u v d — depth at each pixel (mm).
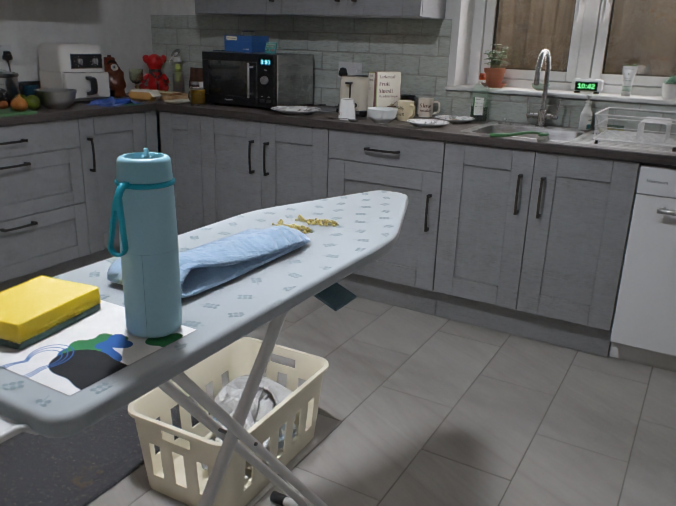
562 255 2778
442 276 3077
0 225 3013
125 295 864
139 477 1991
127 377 778
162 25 4287
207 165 3632
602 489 2003
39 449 2095
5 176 3001
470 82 3562
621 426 2338
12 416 721
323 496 1933
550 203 2737
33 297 910
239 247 1127
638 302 2657
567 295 2811
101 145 3441
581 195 2676
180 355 839
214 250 1085
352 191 3218
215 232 1357
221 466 1280
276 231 1227
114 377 778
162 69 4384
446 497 1946
